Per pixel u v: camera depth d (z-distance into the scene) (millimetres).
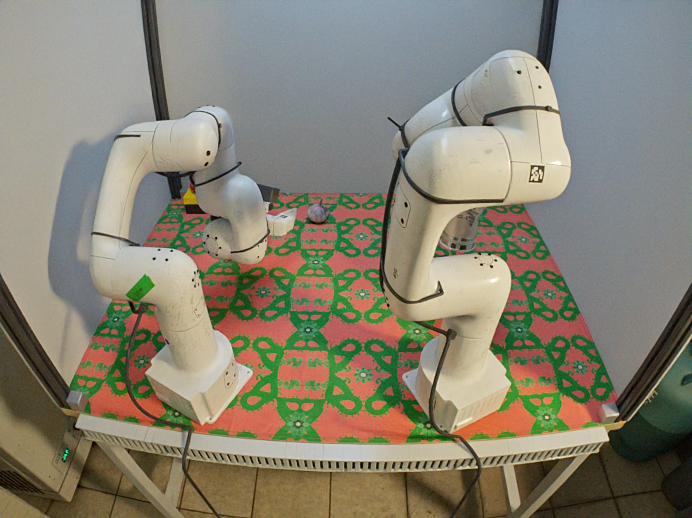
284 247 1047
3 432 883
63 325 693
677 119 521
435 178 379
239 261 793
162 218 1155
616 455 1321
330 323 850
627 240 684
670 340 512
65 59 636
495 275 540
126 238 607
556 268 984
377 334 828
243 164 1201
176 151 587
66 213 705
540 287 930
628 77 637
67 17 616
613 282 731
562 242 963
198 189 731
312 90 1070
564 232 952
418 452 631
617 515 1138
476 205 403
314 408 695
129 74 898
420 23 955
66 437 1156
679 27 495
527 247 1051
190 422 661
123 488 1235
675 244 544
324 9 940
